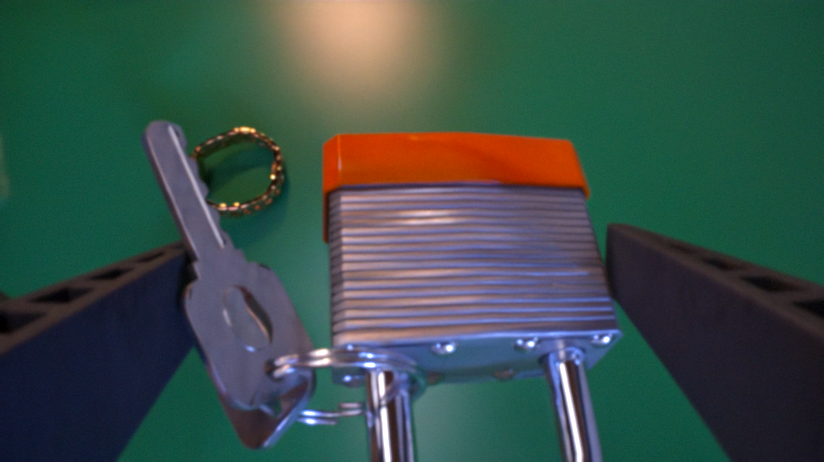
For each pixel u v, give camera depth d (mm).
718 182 386
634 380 345
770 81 410
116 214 438
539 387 352
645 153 401
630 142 405
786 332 51
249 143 445
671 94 416
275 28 487
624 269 101
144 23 515
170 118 466
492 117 426
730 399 62
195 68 482
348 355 89
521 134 418
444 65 449
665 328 83
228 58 481
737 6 441
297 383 93
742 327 60
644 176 394
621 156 402
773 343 53
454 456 343
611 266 108
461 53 451
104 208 442
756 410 56
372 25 474
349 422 359
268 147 433
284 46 477
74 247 432
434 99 438
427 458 345
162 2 523
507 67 441
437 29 463
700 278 71
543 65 438
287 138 442
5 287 428
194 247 89
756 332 57
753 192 379
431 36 461
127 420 67
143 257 86
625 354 352
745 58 421
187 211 91
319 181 424
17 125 494
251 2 504
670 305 81
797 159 384
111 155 461
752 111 403
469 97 435
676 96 415
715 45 428
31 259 434
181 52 492
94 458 58
